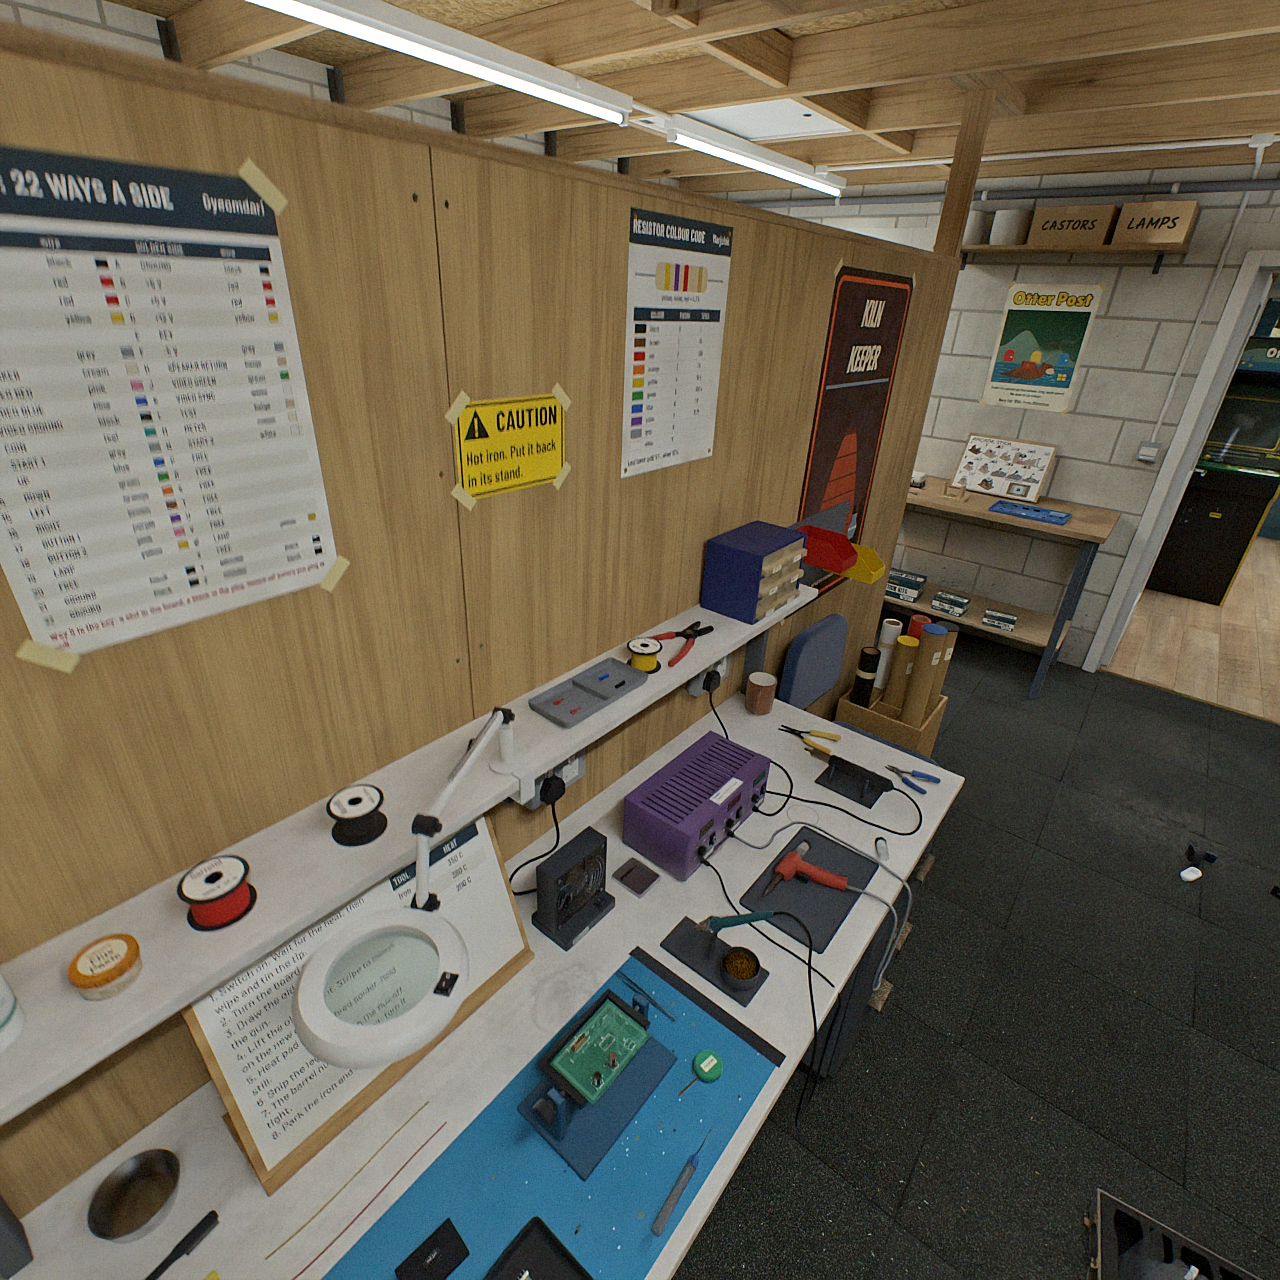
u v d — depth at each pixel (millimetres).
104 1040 627
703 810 1290
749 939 1181
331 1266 763
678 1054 994
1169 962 2091
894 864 1356
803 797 1527
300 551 796
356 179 716
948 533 4045
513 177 860
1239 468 4478
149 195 589
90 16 2102
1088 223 3019
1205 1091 1744
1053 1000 1956
